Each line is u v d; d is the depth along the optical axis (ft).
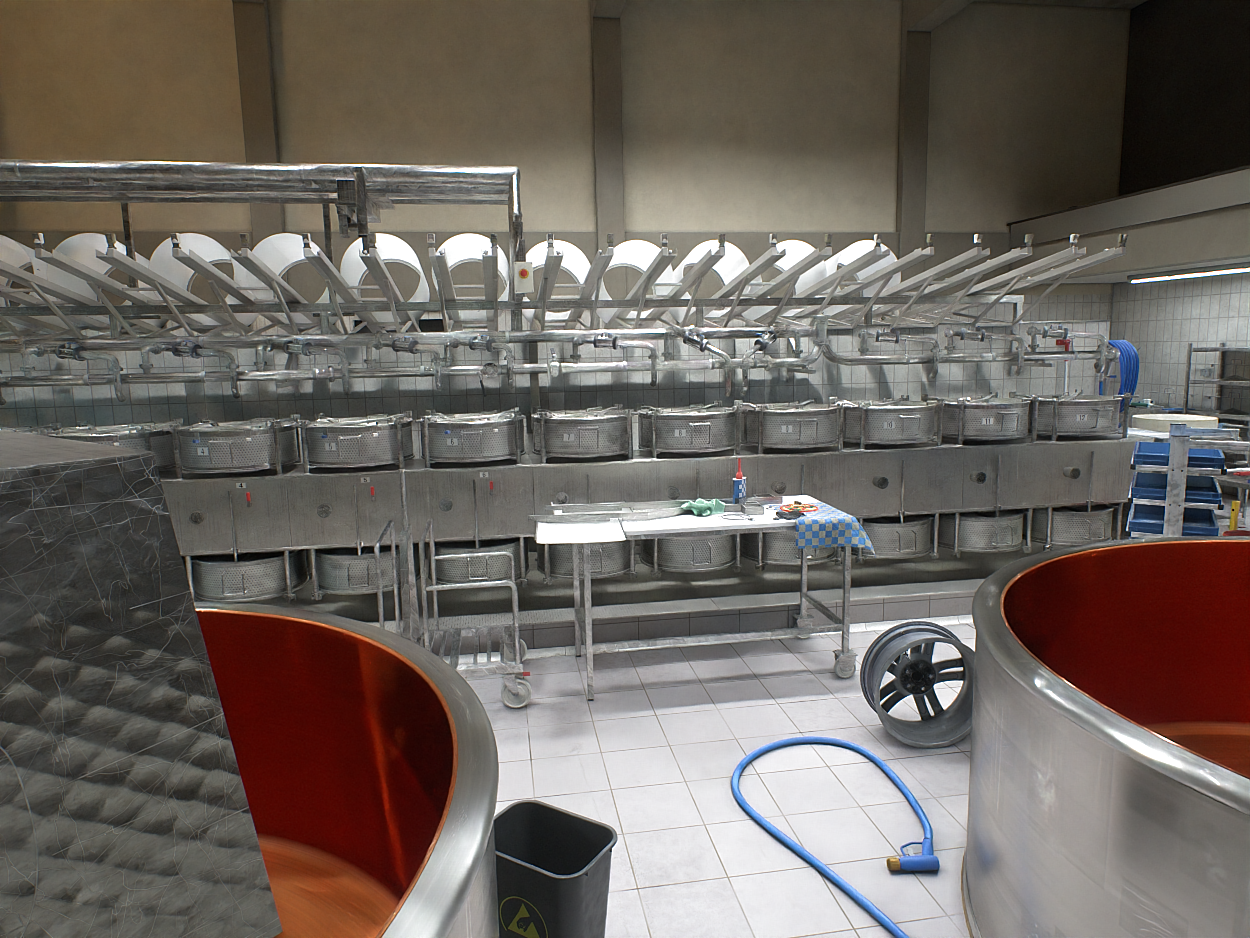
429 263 28.881
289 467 16.557
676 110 29.832
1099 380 22.110
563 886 6.912
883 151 31.301
